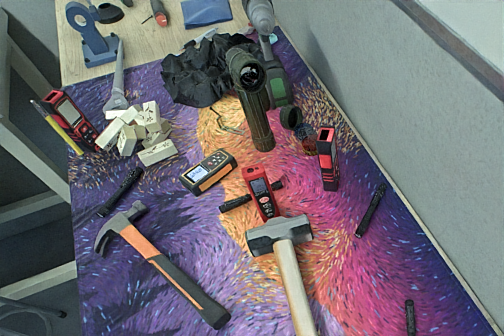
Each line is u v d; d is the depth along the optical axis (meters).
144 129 0.712
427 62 0.449
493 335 0.526
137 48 0.952
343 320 0.547
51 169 1.069
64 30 1.013
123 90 0.860
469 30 0.340
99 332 0.551
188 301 0.548
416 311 0.550
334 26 0.675
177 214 0.663
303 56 0.906
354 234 0.615
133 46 0.958
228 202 0.647
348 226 0.635
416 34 0.447
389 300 0.560
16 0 1.137
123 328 0.553
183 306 0.568
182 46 0.927
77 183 0.712
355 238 0.621
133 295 0.582
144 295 0.581
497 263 0.485
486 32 0.322
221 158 0.691
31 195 1.643
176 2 1.071
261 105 0.655
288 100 0.794
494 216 0.448
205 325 0.551
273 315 0.555
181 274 0.566
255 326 0.547
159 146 0.722
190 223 0.651
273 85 0.761
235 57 0.558
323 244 0.618
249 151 0.739
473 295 0.560
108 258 0.619
